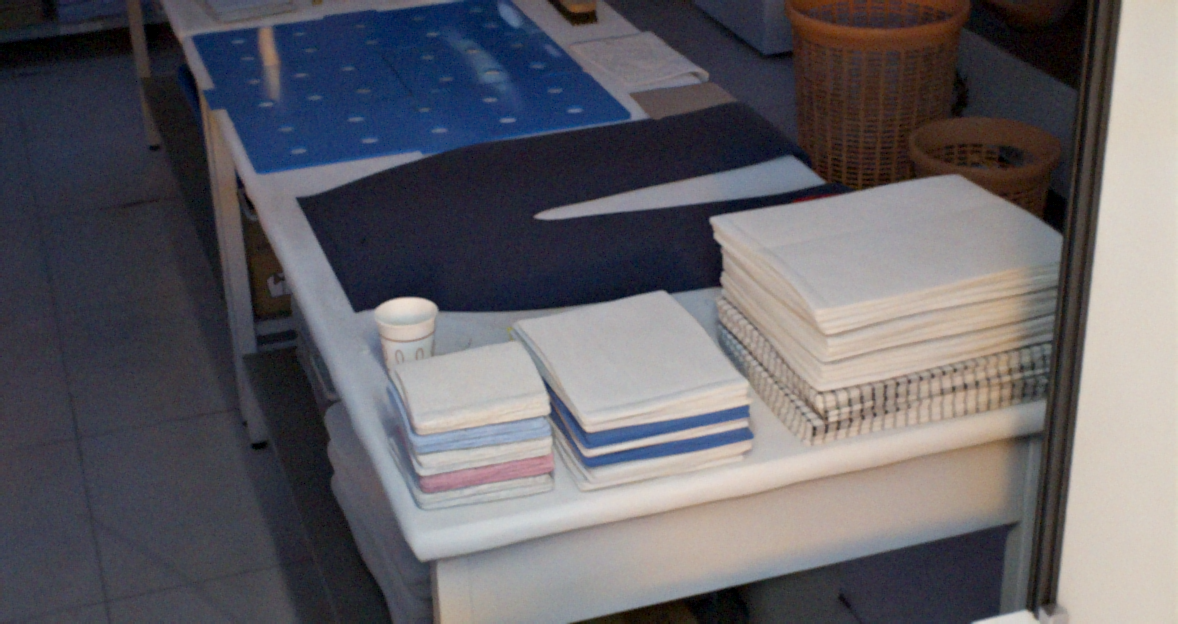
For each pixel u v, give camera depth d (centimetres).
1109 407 148.3
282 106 289.5
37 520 340.7
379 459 193.1
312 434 322.5
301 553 328.0
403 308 208.1
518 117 281.6
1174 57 132.0
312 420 326.9
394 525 262.5
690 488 186.8
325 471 311.1
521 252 237.3
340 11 336.6
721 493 188.1
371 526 274.1
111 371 393.0
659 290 226.1
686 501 187.1
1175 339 137.9
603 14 330.1
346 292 228.5
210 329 409.6
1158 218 137.3
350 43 317.2
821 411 189.5
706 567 195.9
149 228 461.7
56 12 581.2
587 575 191.1
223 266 352.4
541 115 282.1
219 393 382.7
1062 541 158.9
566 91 291.6
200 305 420.8
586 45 313.0
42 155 510.1
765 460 189.9
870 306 186.2
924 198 208.5
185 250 448.8
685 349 193.4
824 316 184.8
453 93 292.4
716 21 599.9
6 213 473.5
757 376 201.6
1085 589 156.9
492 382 184.6
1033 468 204.3
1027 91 423.0
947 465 200.7
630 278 229.2
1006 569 213.4
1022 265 192.0
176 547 331.1
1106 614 154.2
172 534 335.0
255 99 292.9
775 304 195.4
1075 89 404.5
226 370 391.8
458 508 183.6
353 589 279.7
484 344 215.4
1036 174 371.6
